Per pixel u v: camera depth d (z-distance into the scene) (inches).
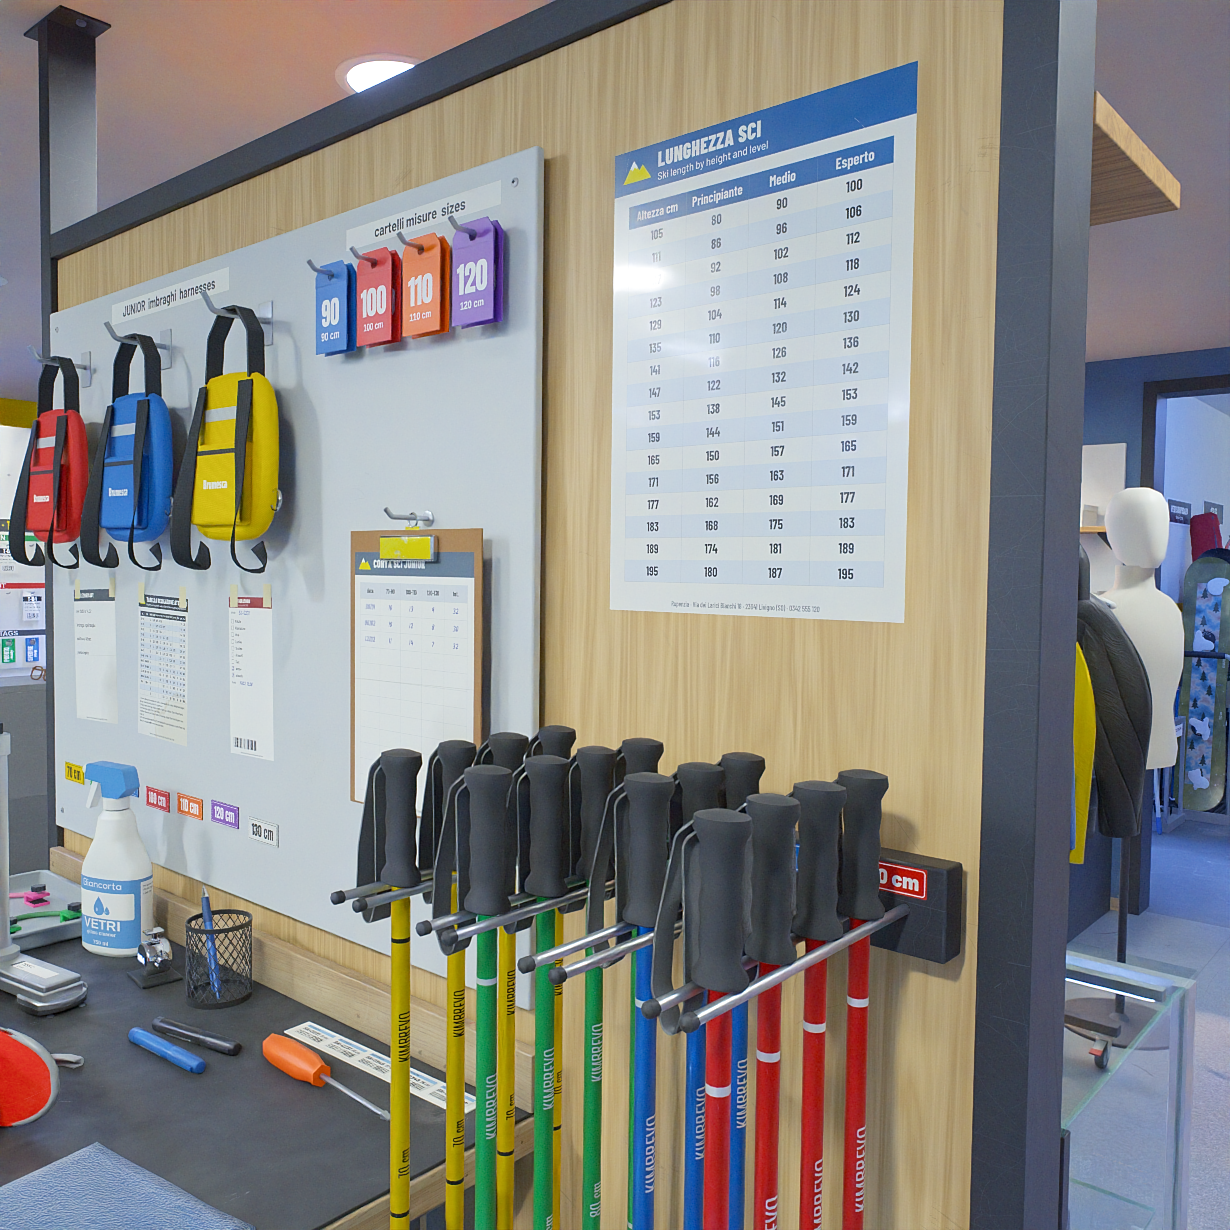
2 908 54.03
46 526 64.62
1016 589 30.03
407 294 44.45
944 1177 32.39
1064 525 30.76
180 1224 34.63
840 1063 34.61
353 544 47.68
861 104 32.58
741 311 35.60
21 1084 40.27
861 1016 29.97
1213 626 253.07
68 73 71.56
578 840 34.03
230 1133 40.57
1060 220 29.53
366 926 49.35
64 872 70.37
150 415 56.94
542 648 42.90
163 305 60.17
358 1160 38.84
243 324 50.86
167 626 60.86
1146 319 150.76
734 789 32.28
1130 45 72.61
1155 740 129.55
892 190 32.00
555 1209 38.17
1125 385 178.00
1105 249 118.41
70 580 69.12
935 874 30.49
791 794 28.29
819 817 27.87
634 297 38.56
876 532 32.63
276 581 53.47
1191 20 69.23
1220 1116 112.74
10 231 116.72
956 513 31.59
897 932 31.31
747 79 35.91
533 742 38.19
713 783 30.18
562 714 42.27
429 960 46.45
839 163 33.11
